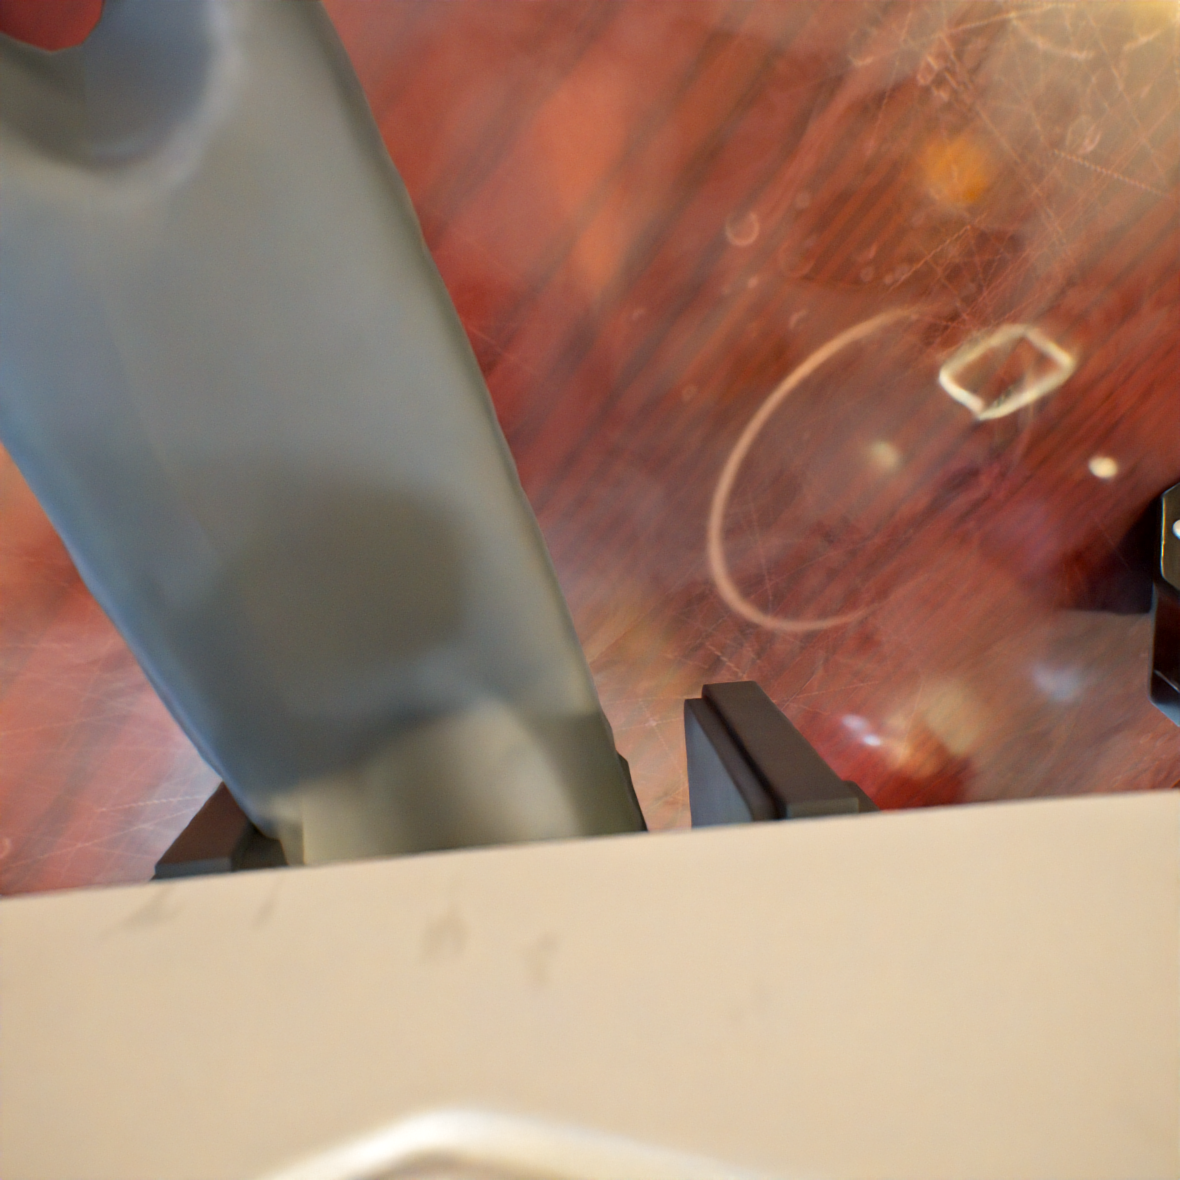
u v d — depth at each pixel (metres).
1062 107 0.174
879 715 0.255
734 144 0.155
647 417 0.176
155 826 0.184
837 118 0.159
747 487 0.194
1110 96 0.177
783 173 0.161
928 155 0.169
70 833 0.177
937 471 0.213
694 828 0.120
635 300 0.163
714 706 0.112
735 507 0.196
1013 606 0.251
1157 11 0.171
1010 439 0.216
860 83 0.157
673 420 0.179
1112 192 0.189
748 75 0.149
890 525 0.217
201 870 0.080
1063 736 0.297
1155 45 0.175
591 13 0.136
